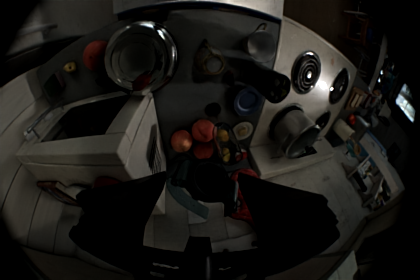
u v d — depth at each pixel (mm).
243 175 105
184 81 336
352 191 378
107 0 328
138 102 238
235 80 350
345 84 335
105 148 140
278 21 213
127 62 171
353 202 327
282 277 128
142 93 223
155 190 97
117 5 125
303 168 566
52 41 146
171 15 196
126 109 217
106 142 149
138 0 133
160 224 400
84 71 233
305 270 107
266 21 212
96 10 294
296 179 521
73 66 179
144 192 81
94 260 228
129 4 134
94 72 248
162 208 351
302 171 552
